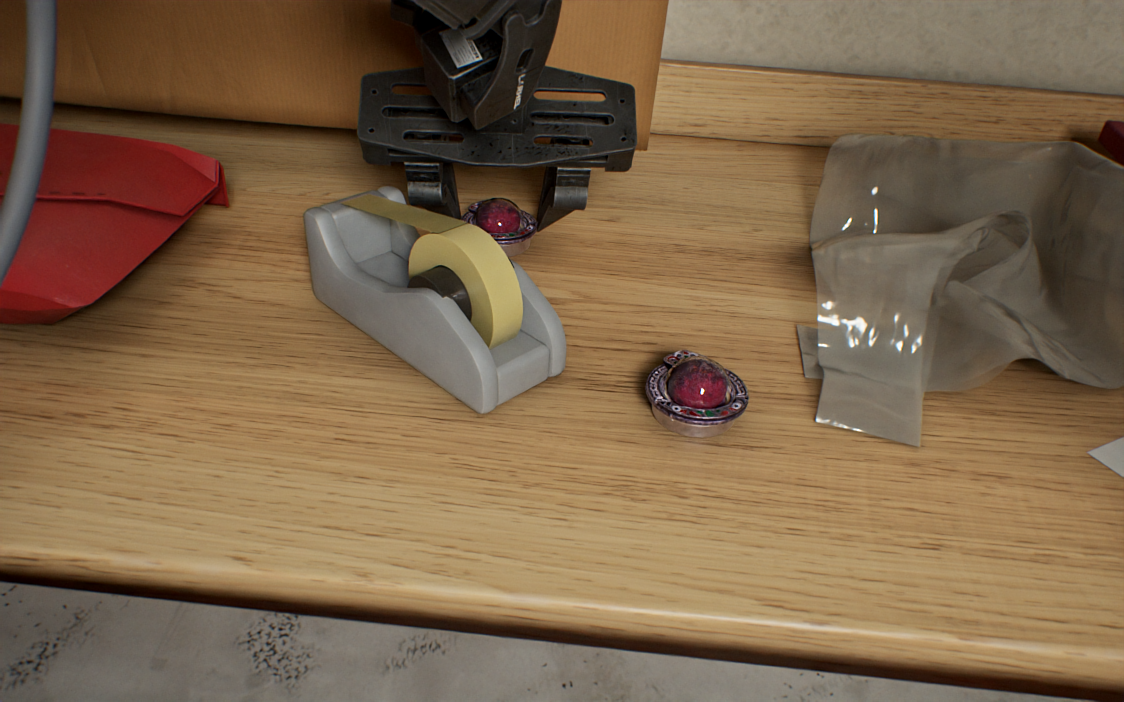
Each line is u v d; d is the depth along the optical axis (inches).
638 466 15.55
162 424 15.70
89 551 13.21
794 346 19.09
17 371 16.70
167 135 26.72
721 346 18.91
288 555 13.38
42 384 16.43
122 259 18.04
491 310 16.06
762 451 16.10
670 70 28.07
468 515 14.31
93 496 14.14
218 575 13.14
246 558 13.28
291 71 23.35
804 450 16.20
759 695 11.61
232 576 13.13
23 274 16.68
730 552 13.99
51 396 16.15
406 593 13.07
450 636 12.07
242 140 26.75
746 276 21.57
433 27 16.19
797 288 21.23
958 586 13.69
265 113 24.13
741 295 20.78
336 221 18.29
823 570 13.79
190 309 18.84
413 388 17.02
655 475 15.38
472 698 11.31
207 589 13.33
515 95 16.13
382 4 22.13
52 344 17.49
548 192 20.80
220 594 13.38
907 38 27.61
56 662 11.36
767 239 23.32
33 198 8.93
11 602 12.09
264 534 13.70
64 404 15.99
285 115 24.16
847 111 28.45
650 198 25.04
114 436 15.36
